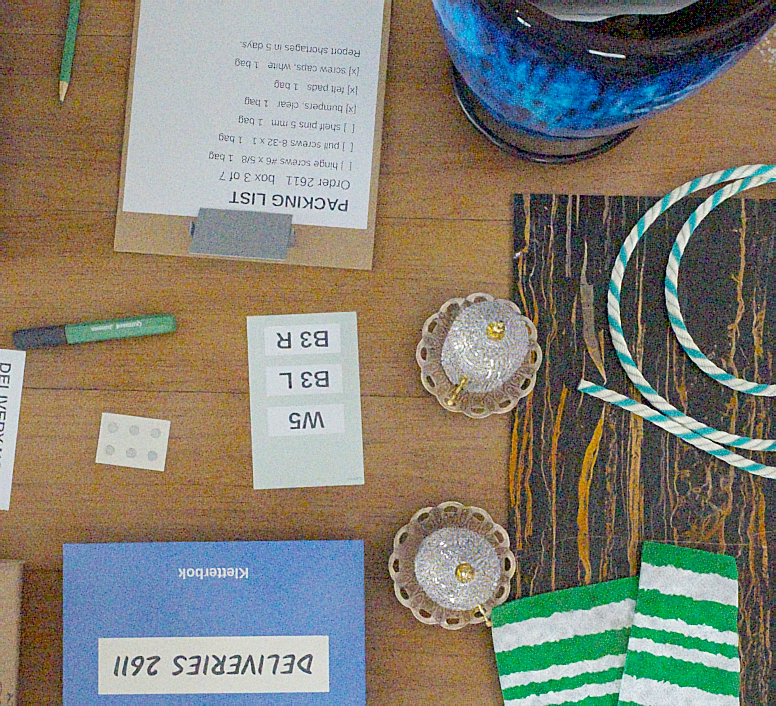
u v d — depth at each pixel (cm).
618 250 66.4
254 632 62.4
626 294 66.3
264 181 66.7
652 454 65.8
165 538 65.9
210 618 62.5
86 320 66.6
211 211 66.3
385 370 66.4
